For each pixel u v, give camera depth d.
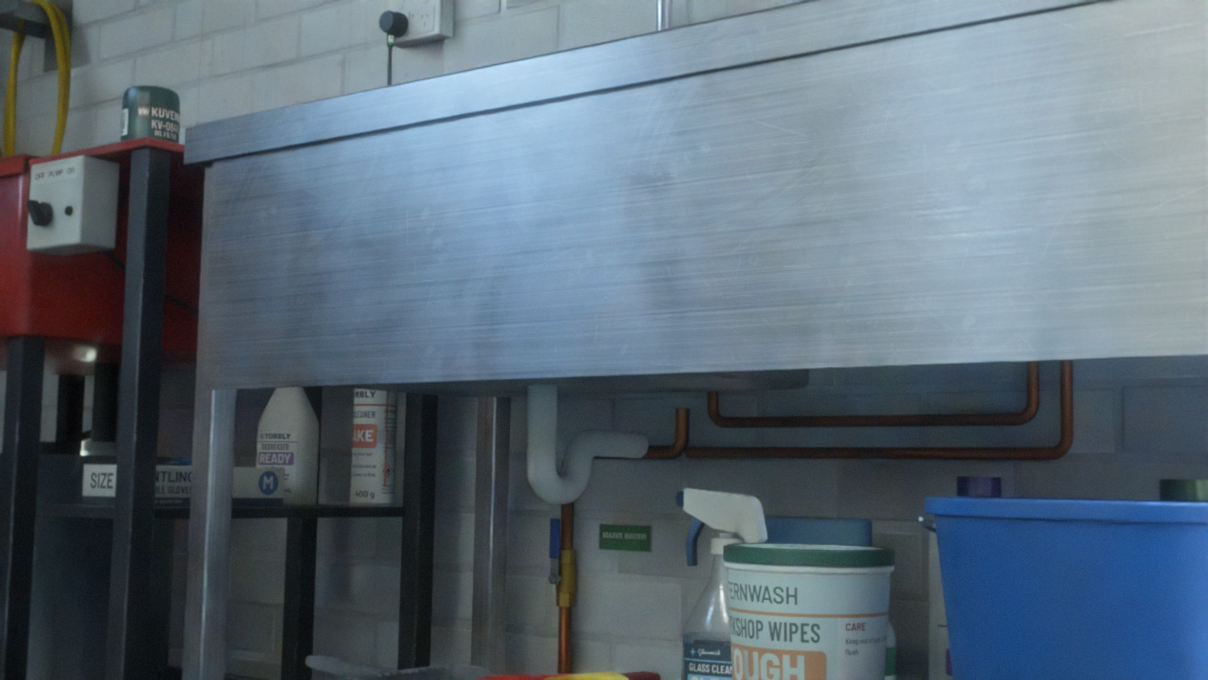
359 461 2.297
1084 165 1.191
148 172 1.954
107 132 3.054
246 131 1.814
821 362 1.318
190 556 1.844
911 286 1.272
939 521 1.346
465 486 2.383
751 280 1.369
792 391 2.041
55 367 2.706
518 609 2.295
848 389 1.990
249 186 1.812
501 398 2.249
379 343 1.654
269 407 2.321
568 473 1.906
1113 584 1.219
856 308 1.302
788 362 1.338
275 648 2.623
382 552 2.482
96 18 3.111
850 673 1.379
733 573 1.429
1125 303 1.162
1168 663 1.218
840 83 1.330
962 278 1.245
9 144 3.148
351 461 2.544
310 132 1.744
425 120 1.632
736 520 1.637
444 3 2.469
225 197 1.837
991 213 1.234
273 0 2.772
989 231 1.234
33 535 2.093
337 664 1.868
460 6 2.480
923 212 1.271
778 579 1.385
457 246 1.595
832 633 1.375
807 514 2.007
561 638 2.202
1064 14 1.211
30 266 2.106
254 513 2.096
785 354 1.341
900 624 1.913
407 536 2.312
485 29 2.442
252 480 2.156
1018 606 1.253
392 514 2.298
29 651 2.323
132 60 3.025
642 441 2.008
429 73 2.511
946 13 1.268
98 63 3.098
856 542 1.752
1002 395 1.858
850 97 1.323
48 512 2.068
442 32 2.463
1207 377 1.715
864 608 1.389
